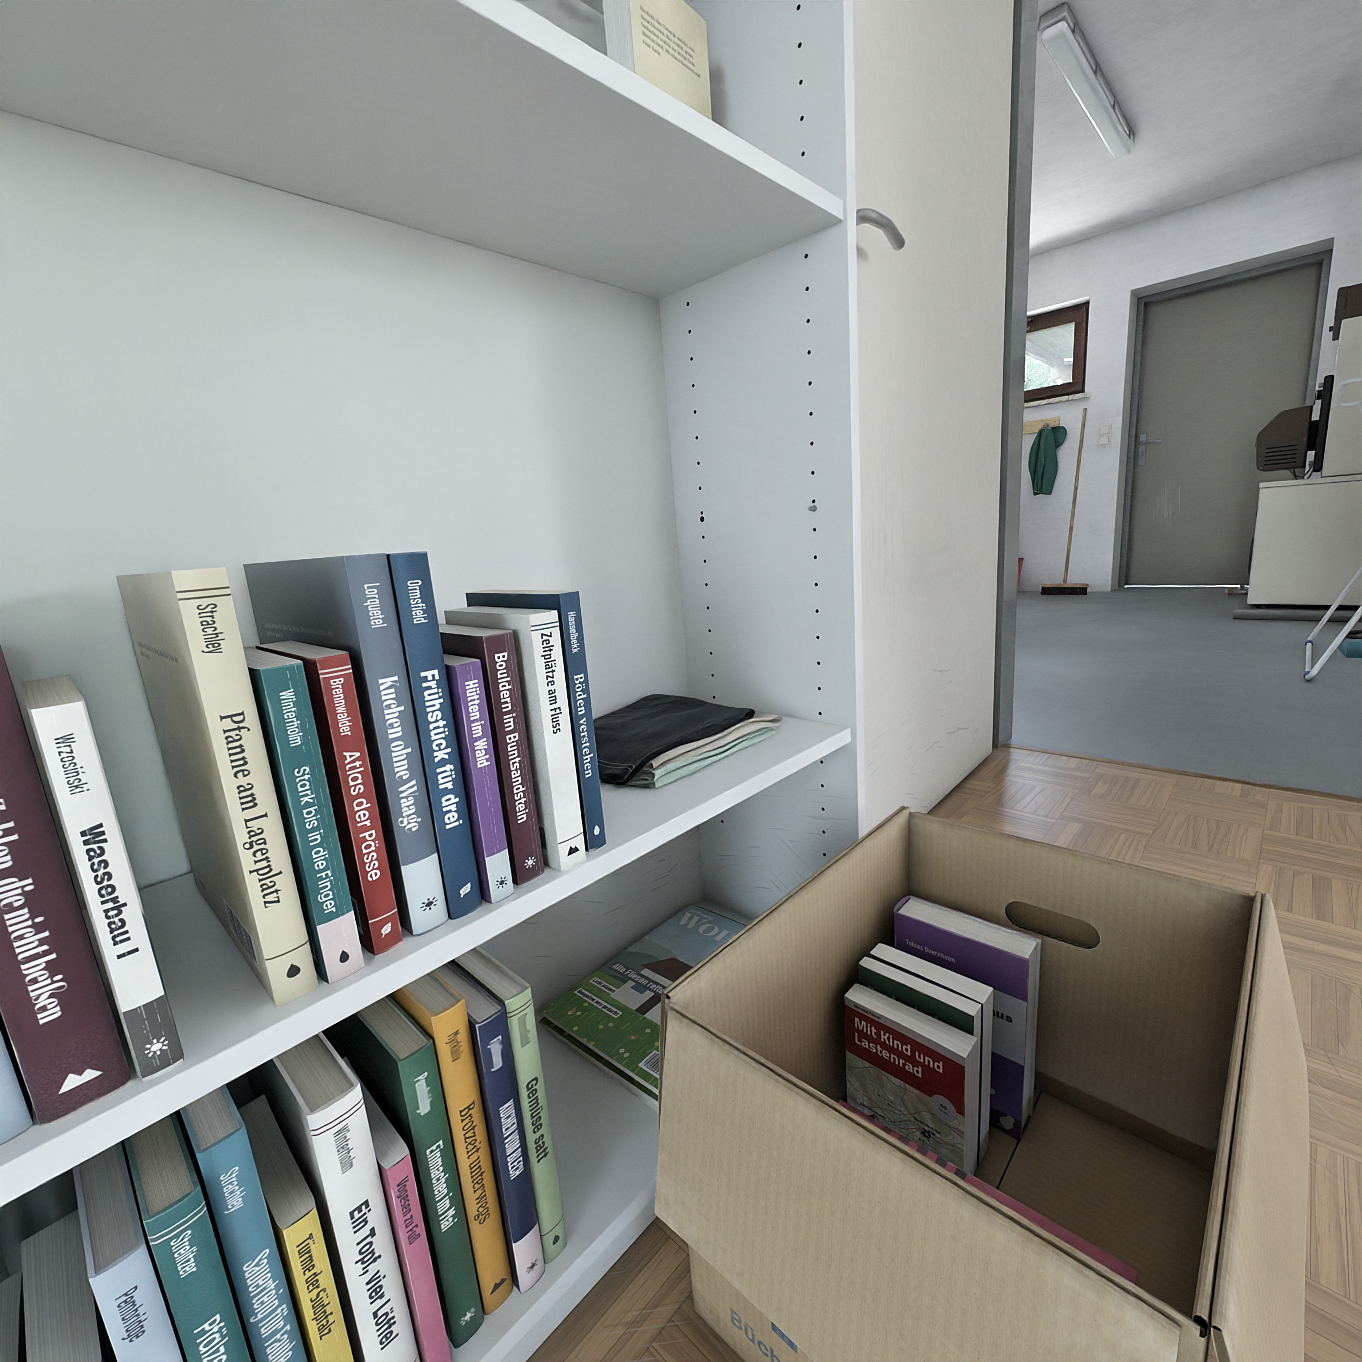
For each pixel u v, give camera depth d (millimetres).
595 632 820
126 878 302
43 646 459
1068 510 4874
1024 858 682
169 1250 328
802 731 776
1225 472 4481
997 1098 674
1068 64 2562
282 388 550
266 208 530
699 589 901
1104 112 2896
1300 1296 388
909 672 1276
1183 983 605
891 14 1000
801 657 808
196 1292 338
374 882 395
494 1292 491
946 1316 336
